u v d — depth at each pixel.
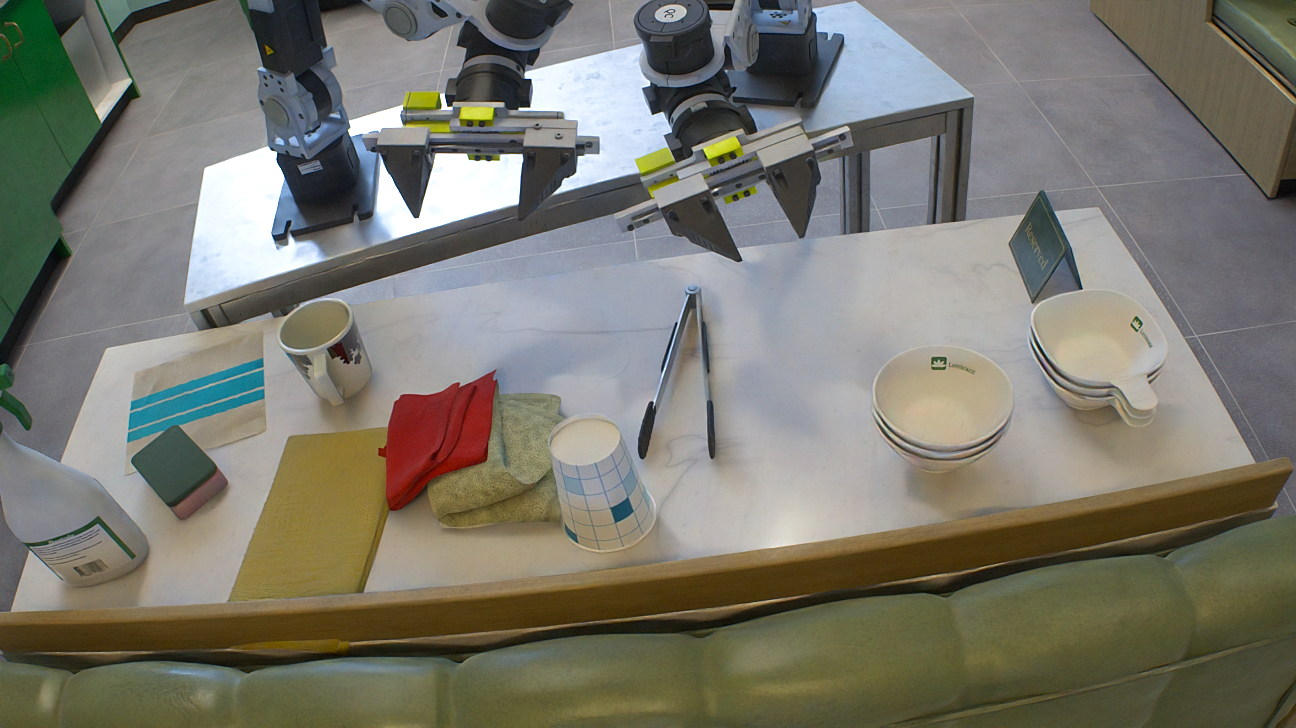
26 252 2.533
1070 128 2.586
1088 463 0.792
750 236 2.388
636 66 1.314
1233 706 0.684
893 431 0.771
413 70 3.326
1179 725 0.697
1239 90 2.280
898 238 1.034
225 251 1.131
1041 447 0.812
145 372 1.040
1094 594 0.623
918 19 3.154
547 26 0.839
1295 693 0.695
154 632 0.739
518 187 1.132
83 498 0.762
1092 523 0.705
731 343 0.951
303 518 0.848
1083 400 0.786
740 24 0.850
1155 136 2.523
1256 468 0.690
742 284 1.010
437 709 0.641
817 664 0.620
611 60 1.337
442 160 1.201
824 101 1.189
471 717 0.632
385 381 0.976
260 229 1.153
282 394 0.983
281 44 0.982
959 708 0.640
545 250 2.451
